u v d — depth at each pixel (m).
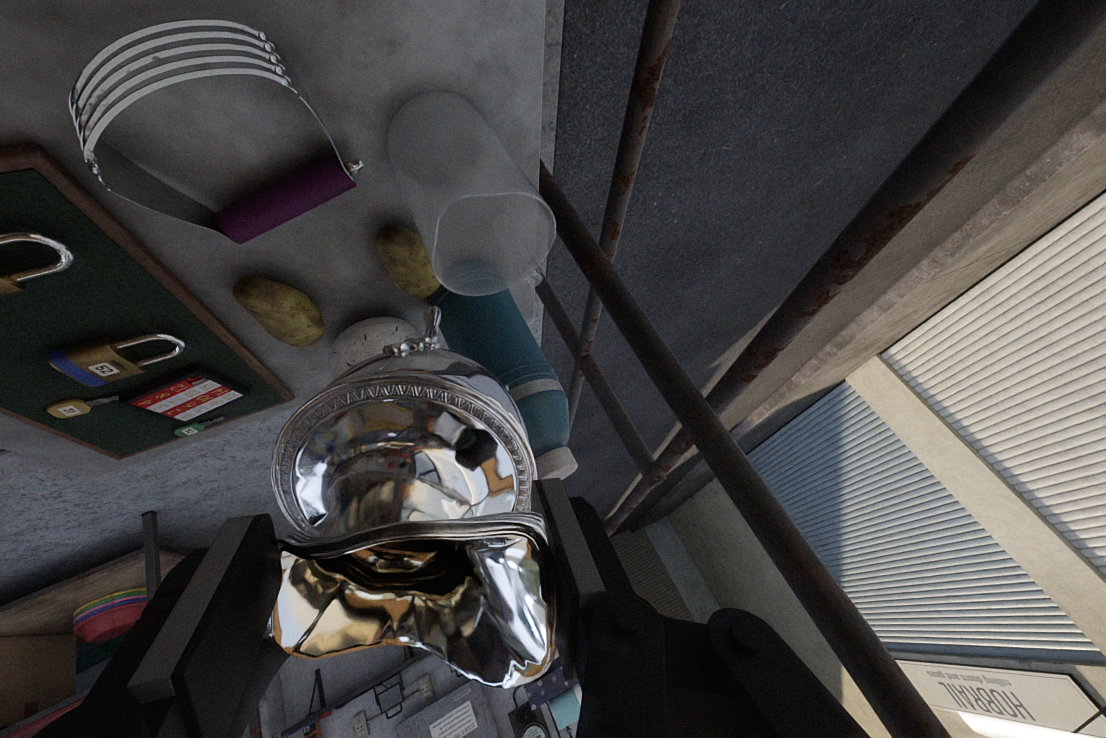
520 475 0.148
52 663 1.863
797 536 0.579
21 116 0.326
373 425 0.133
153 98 0.344
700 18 1.134
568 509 0.108
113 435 0.572
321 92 0.381
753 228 2.062
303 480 0.142
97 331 0.454
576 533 0.101
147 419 0.573
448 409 0.135
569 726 2.922
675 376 0.676
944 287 4.025
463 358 0.158
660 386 0.689
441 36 0.385
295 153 0.409
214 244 0.444
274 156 0.404
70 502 1.567
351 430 0.134
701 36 1.173
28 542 1.646
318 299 0.548
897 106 1.798
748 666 0.076
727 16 1.163
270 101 0.372
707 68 1.257
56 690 1.843
